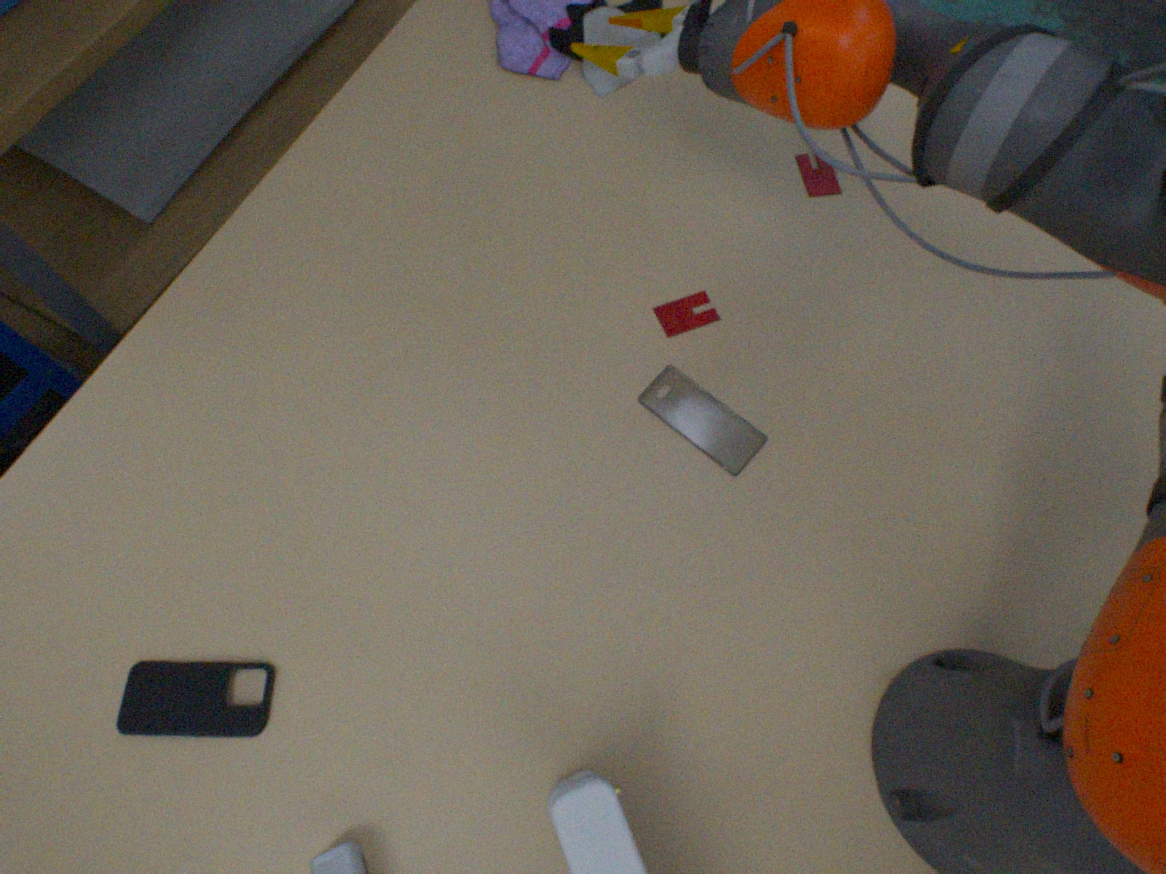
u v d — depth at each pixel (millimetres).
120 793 761
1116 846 459
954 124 635
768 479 911
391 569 858
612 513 890
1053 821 590
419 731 789
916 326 1004
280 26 1452
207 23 1396
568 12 1181
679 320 996
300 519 879
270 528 874
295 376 955
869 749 791
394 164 1098
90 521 873
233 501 887
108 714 790
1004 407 957
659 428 936
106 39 973
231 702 797
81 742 779
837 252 1050
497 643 827
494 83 1168
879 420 946
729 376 967
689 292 1018
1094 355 991
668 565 866
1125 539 890
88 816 752
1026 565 874
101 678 804
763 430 937
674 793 770
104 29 967
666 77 1180
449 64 1182
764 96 754
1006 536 888
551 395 951
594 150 1117
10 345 1087
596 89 1165
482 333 986
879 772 771
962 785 671
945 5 2342
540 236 1051
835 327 1000
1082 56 596
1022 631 844
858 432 939
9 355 1093
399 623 833
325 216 1058
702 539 879
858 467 920
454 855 744
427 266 1027
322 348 972
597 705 803
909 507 900
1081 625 848
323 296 1004
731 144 1127
